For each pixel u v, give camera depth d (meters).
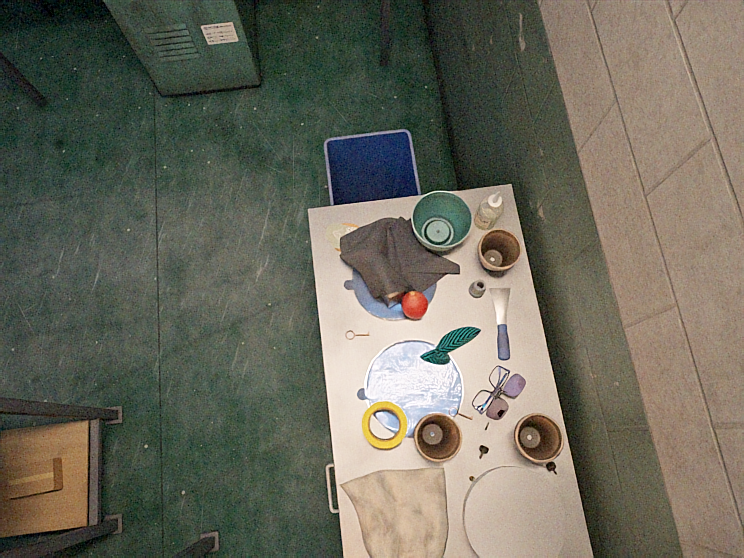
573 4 1.135
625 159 1.006
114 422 2.223
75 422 2.060
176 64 2.396
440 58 2.528
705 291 0.823
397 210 1.554
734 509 0.819
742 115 0.704
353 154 2.065
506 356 1.415
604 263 1.142
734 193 0.736
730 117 0.726
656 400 1.003
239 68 2.472
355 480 1.331
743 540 0.807
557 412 1.391
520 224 1.663
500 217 1.542
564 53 1.207
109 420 2.216
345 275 1.503
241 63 2.442
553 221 1.394
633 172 0.984
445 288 1.487
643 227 0.974
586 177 1.175
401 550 1.289
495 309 1.461
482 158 2.008
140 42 2.246
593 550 1.402
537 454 1.309
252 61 2.439
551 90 1.304
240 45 2.334
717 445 0.841
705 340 0.838
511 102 1.605
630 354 1.079
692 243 0.840
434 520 1.300
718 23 0.727
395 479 1.333
